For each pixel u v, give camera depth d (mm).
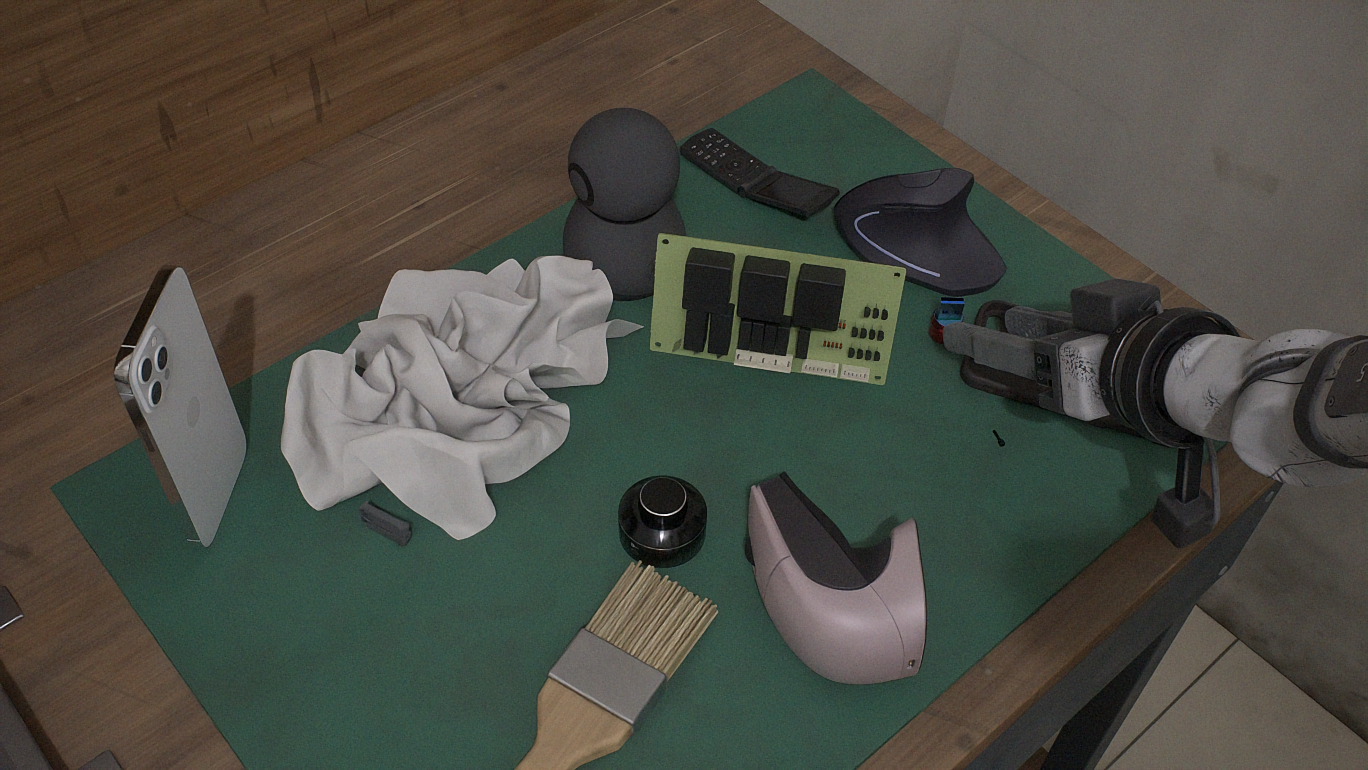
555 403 823
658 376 858
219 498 775
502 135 1005
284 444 779
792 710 716
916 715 718
